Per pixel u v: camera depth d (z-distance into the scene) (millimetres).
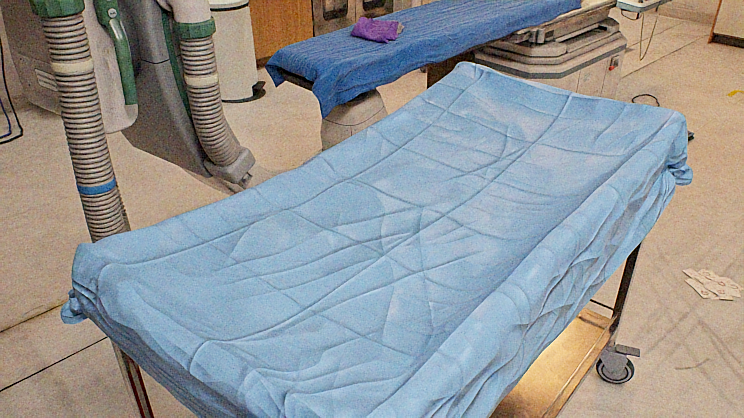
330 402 823
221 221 1347
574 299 1265
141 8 1572
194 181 3387
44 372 2204
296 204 1457
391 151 1693
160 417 2029
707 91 4424
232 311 1076
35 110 4279
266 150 3702
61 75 1384
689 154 3589
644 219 1584
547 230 1250
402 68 2573
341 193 1492
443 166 1624
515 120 1780
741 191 3222
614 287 2569
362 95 2710
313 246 1274
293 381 882
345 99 2436
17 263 2764
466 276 1200
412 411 826
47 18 1320
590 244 1259
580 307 1369
